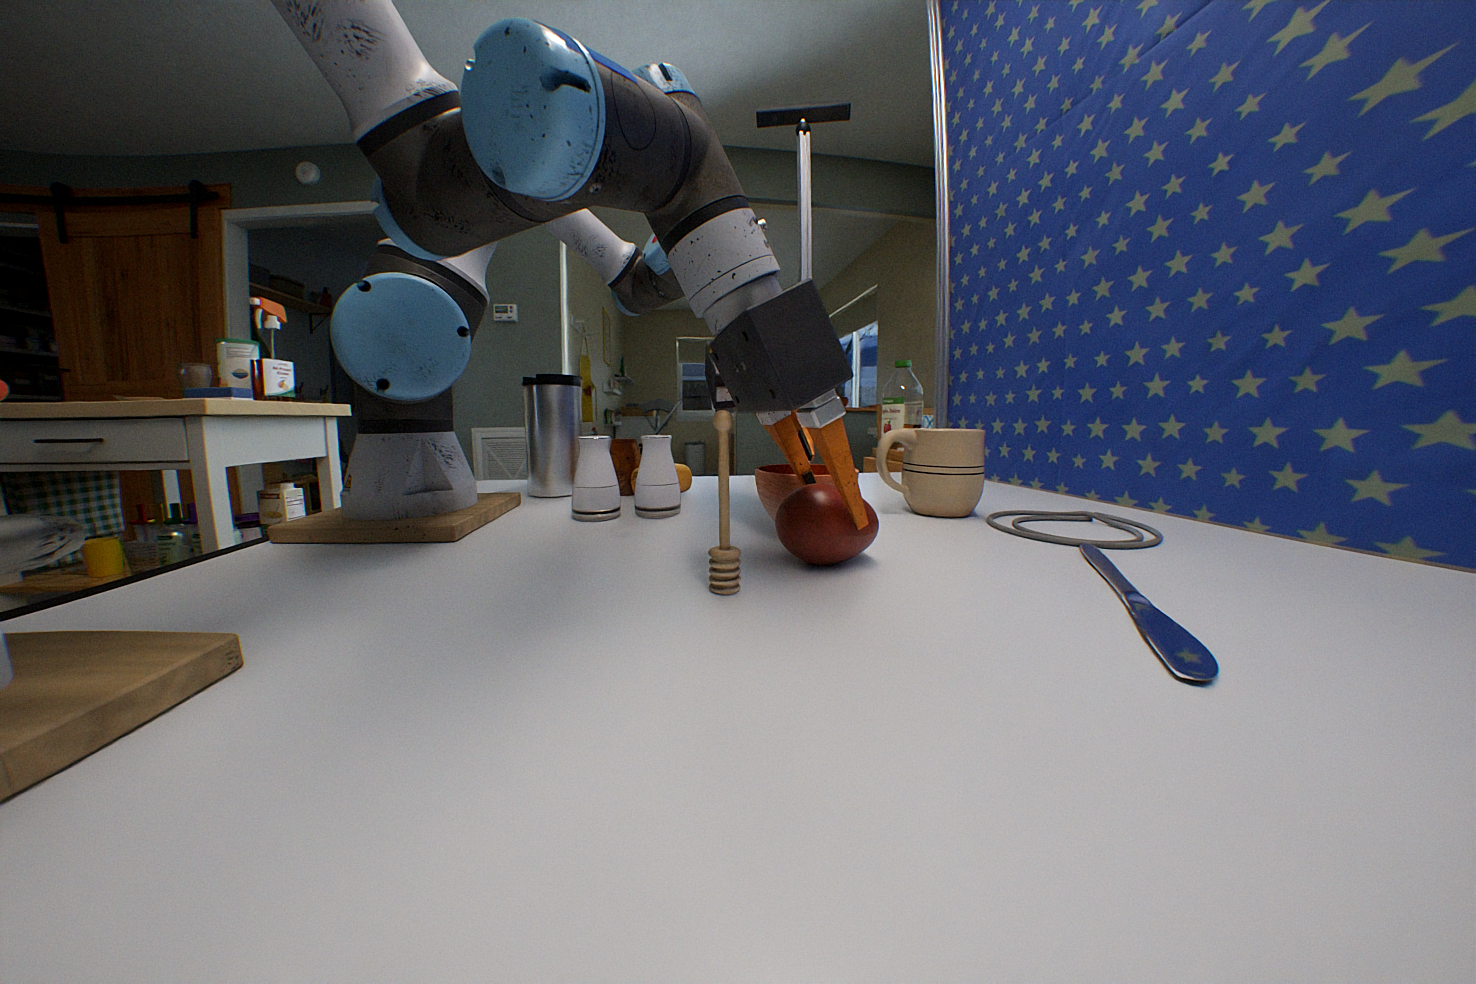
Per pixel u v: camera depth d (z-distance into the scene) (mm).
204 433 792
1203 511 382
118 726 112
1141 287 438
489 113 151
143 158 1943
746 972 68
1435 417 236
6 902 73
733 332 250
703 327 6000
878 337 3599
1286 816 86
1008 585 252
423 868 86
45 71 1464
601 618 219
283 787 103
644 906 81
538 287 2274
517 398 2324
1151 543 311
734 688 160
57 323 1934
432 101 187
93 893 74
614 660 179
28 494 855
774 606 233
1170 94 378
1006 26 585
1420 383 241
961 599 235
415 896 79
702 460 5970
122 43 1355
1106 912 72
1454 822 85
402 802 103
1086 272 508
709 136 232
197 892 74
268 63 1496
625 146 173
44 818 88
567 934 74
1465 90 232
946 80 747
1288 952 63
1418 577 220
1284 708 121
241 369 975
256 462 925
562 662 177
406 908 77
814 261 4085
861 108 1964
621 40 1574
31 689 112
